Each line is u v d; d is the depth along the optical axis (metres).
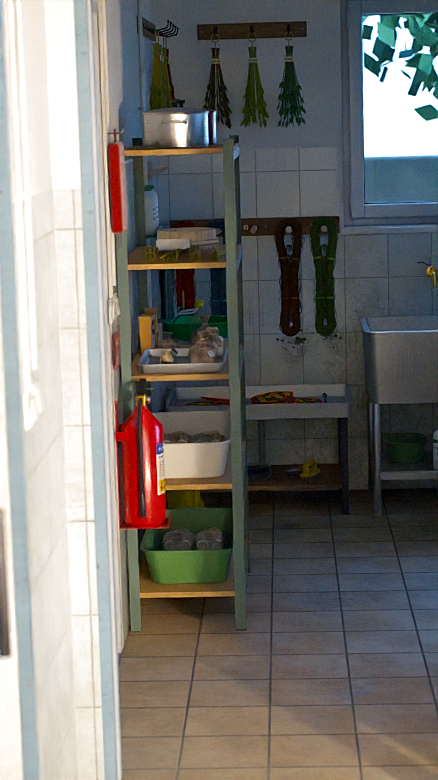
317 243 7.701
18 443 3.749
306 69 7.927
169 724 5.149
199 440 6.433
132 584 6.045
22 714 3.845
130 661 5.750
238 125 7.978
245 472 6.782
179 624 6.149
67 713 4.400
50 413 4.209
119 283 5.880
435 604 6.305
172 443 6.043
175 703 5.330
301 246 7.745
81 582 4.517
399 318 8.050
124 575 5.982
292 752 4.897
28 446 3.841
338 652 5.782
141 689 5.468
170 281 7.267
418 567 6.815
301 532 7.431
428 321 8.047
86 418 4.448
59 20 4.294
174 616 6.248
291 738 5.006
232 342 5.898
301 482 7.771
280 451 8.210
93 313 4.405
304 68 7.927
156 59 7.131
